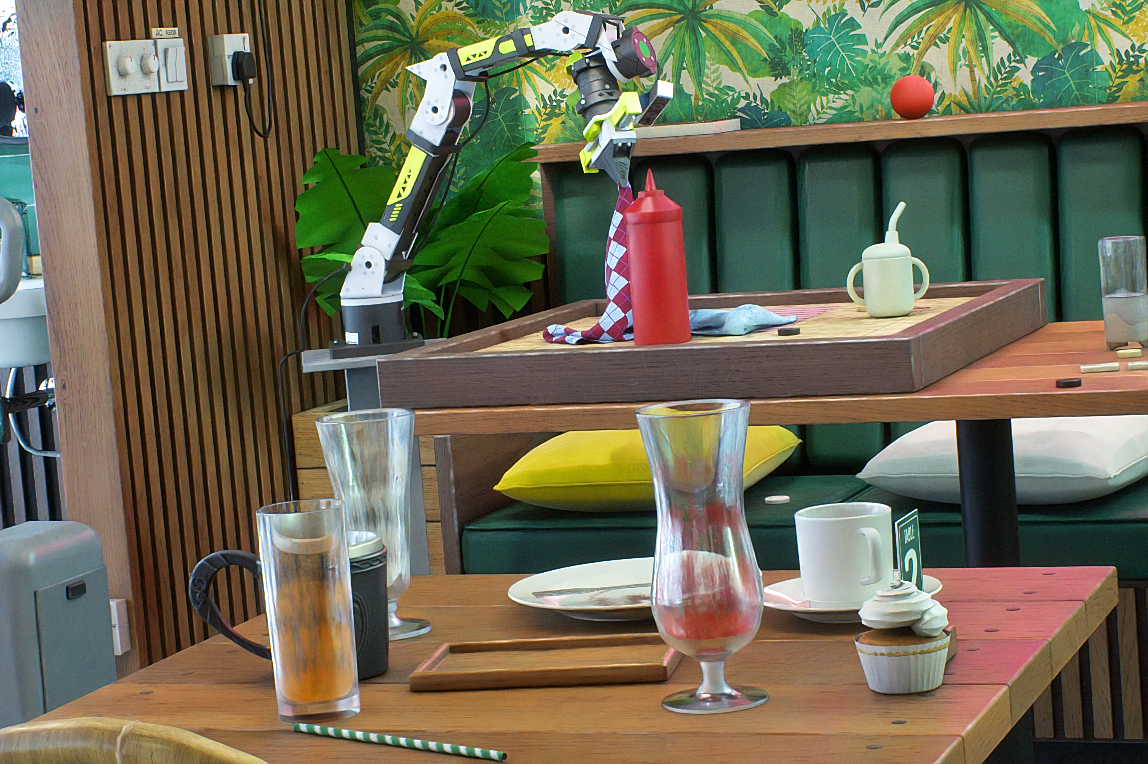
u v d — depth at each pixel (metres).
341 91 5.291
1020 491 4.382
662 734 1.874
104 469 4.534
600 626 2.248
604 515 4.684
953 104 4.939
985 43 4.904
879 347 3.554
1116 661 4.352
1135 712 4.339
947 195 4.851
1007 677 1.956
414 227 4.277
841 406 3.554
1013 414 3.473
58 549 3.589
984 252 4.826
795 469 4.993
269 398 4.995
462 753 1.858
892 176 4.887
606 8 5.155
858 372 3.569
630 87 5.158
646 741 1.858
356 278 4.278
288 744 1.933
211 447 4.801
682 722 1.902
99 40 4.517
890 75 4.974
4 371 5.723
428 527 4.953
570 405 3.713
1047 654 2.057
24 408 5.548
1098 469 4.304
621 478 4.631
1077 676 4.366
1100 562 4.310
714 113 5.105
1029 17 4.869
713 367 3.641
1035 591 2.243
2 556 3.533
